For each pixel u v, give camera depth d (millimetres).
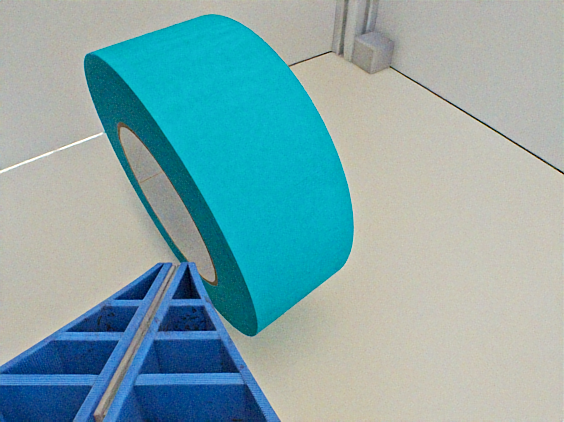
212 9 292
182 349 77
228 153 109
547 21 241
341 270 222
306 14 346
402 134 304
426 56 333
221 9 296
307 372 184
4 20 220
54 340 75
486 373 184
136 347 74
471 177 273
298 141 120
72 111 279
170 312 88
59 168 278
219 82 115
